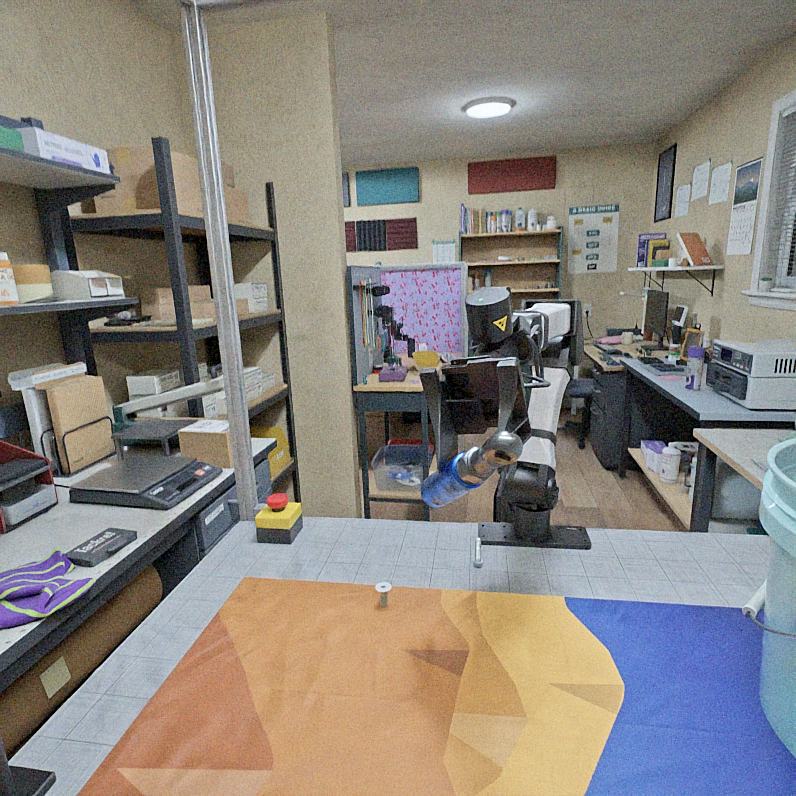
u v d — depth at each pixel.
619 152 4.520
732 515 2.308
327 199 2.244
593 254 4.756
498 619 0.721
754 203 2.770
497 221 4.735
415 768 0.508
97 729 0.567
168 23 2.114
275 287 2.360
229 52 2.173
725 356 2.177
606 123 3.836
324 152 2.199
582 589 0.782
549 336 0.826
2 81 1.434
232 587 0.822
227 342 0.968
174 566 1.249
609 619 0.712
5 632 0.748
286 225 2.305
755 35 2.435
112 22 1.848
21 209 1.496
